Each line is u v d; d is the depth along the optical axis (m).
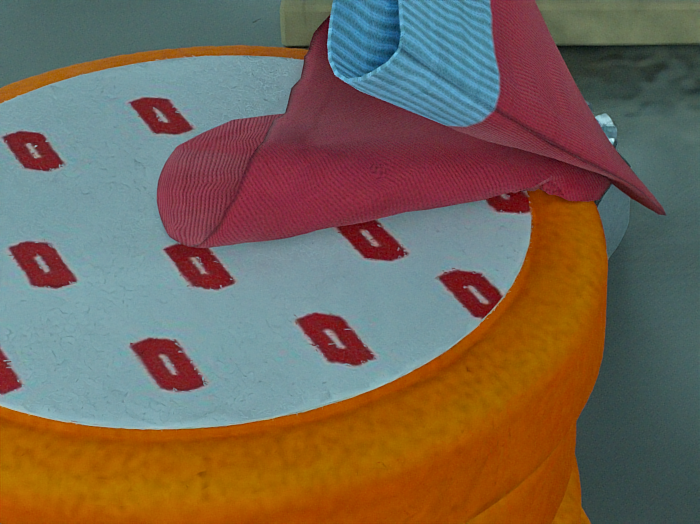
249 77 0.425
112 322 0.356
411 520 0.339
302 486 0.327
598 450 0.491
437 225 0.378
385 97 0.352
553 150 0.369
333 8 0.353
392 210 0.372
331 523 0.331
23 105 0.419
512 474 0.351
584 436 0.496
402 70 0.344
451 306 0.357
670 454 0.489
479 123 0.360
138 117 0.413
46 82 0.430
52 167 0.399
